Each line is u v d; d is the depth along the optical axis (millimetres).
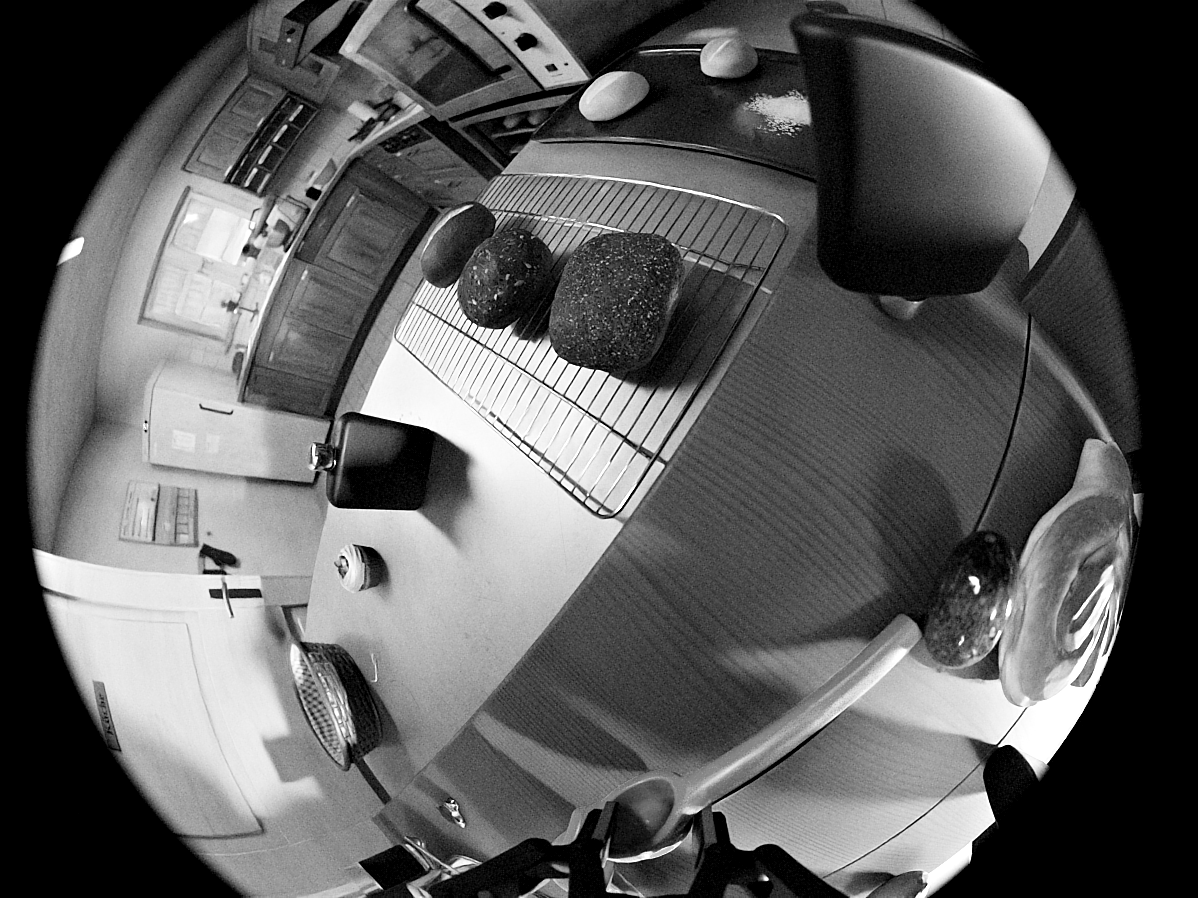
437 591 340
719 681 134
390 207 1789
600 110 288
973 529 85
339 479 270
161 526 1001
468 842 193
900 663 93
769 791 106
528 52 351
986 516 81
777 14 185
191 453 1404
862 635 106
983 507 83
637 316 202
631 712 151
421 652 348
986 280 58
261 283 1705
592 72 384
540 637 183
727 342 214
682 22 288
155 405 1015
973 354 88
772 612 129
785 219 212
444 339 384
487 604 305
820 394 130
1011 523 71
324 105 1109
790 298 139
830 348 129
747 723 123
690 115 258
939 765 55
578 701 166
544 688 177
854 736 94
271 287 1563
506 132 788
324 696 329
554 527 280
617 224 266
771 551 134
